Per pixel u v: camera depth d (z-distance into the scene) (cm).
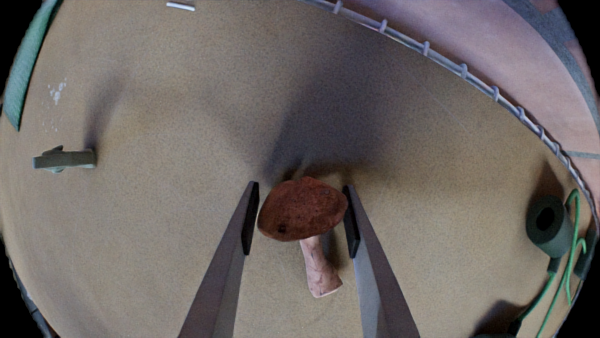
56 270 13.2
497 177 11.4
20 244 13.6
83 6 11.4
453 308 12.1
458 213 11.6
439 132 11.4
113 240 12.5
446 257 11.8
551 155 11.1
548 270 9.7
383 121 11.4
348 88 11.4
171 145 11.9
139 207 12.3
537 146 11.1
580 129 8.9
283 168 11.8
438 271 11.9
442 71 11.1
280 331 12.5
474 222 11.6
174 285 12.6
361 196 11.8
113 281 12.8
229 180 11.9
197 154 11.9
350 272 12.1
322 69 11.3
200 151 11.9
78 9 11.4
